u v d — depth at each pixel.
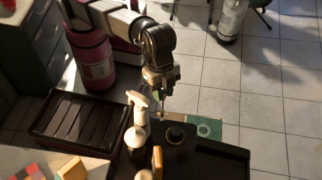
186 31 2.707
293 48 2.588
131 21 0.844
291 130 2.165
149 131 1.073
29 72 2.053
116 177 1.015
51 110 1.935
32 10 1.701
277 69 2.466
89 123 1.883
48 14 1.940
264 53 2.560
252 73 2.444
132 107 1.998
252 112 2.243
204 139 1.193
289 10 2.841
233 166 1.191
